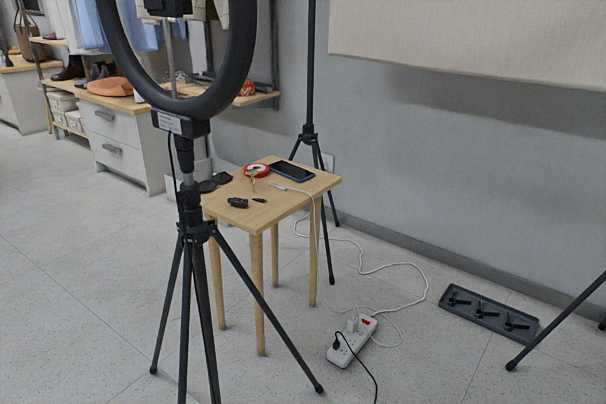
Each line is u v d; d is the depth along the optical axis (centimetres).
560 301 150.1
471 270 167.8
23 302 149.7
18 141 300.4
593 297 143.5
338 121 182.7
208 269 168.4
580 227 138.0
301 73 185.6
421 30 116.2
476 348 133.4
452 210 164.4
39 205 214.7
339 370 125.0
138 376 122.1
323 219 157.5
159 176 225.2
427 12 113.8
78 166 261.0
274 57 189.4
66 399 115.1
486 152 148.1
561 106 128.9
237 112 220.4
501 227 154.7
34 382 119.9
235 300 152.1
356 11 126.6
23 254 176.1
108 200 220.7
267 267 170.1
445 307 148.3
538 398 117.4
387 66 159.4
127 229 194.9
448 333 139.0
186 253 76.2
